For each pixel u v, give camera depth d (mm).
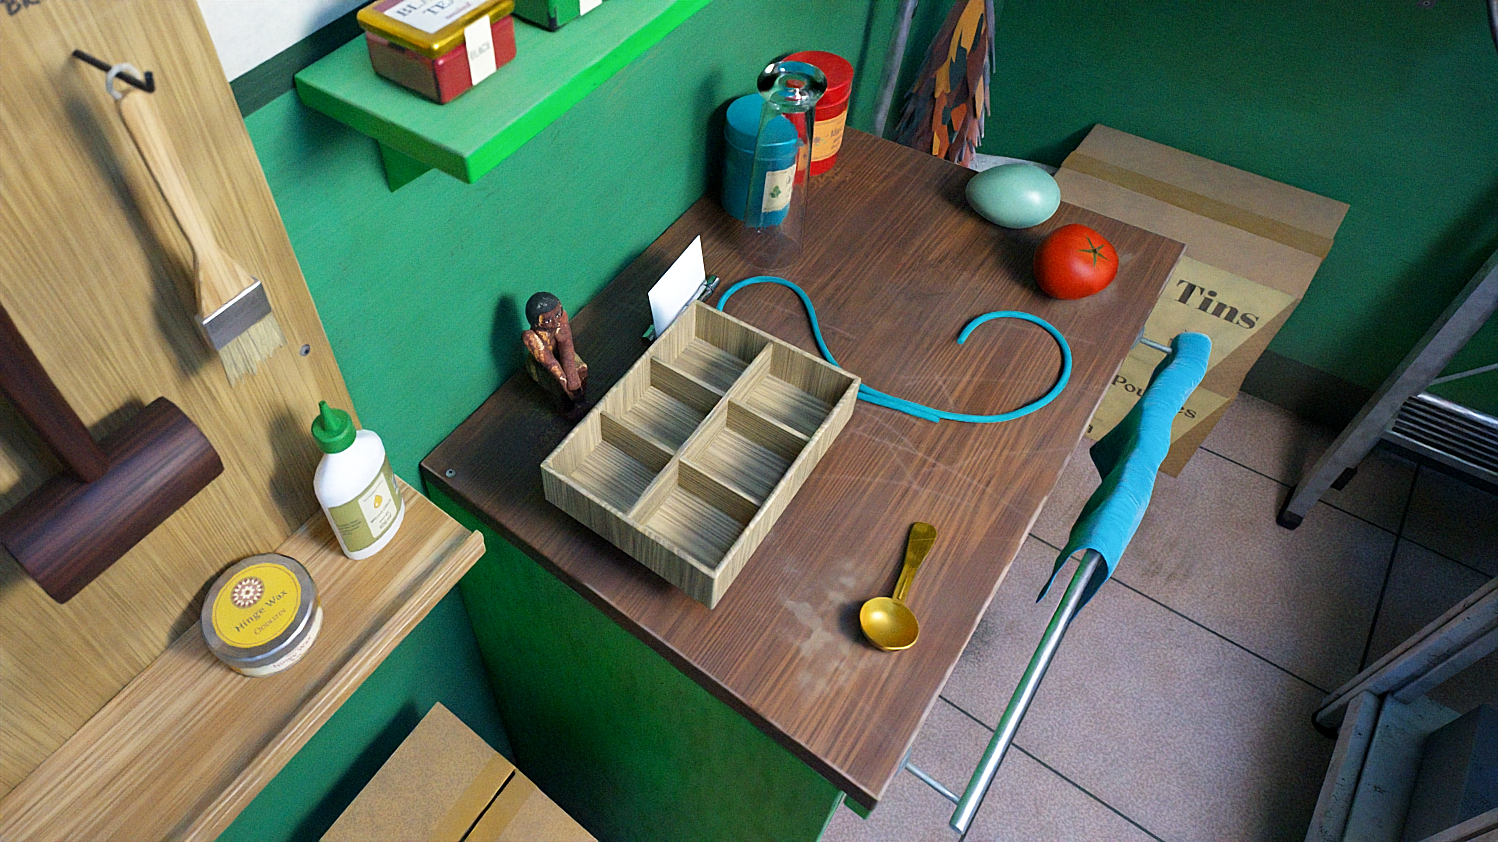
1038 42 1519
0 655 483
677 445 686
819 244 867
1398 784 1084
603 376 782
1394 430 1295
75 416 406
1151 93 1451
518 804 804
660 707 705
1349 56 1255
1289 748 1254
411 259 622
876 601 612
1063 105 1555
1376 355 1464
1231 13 1315
